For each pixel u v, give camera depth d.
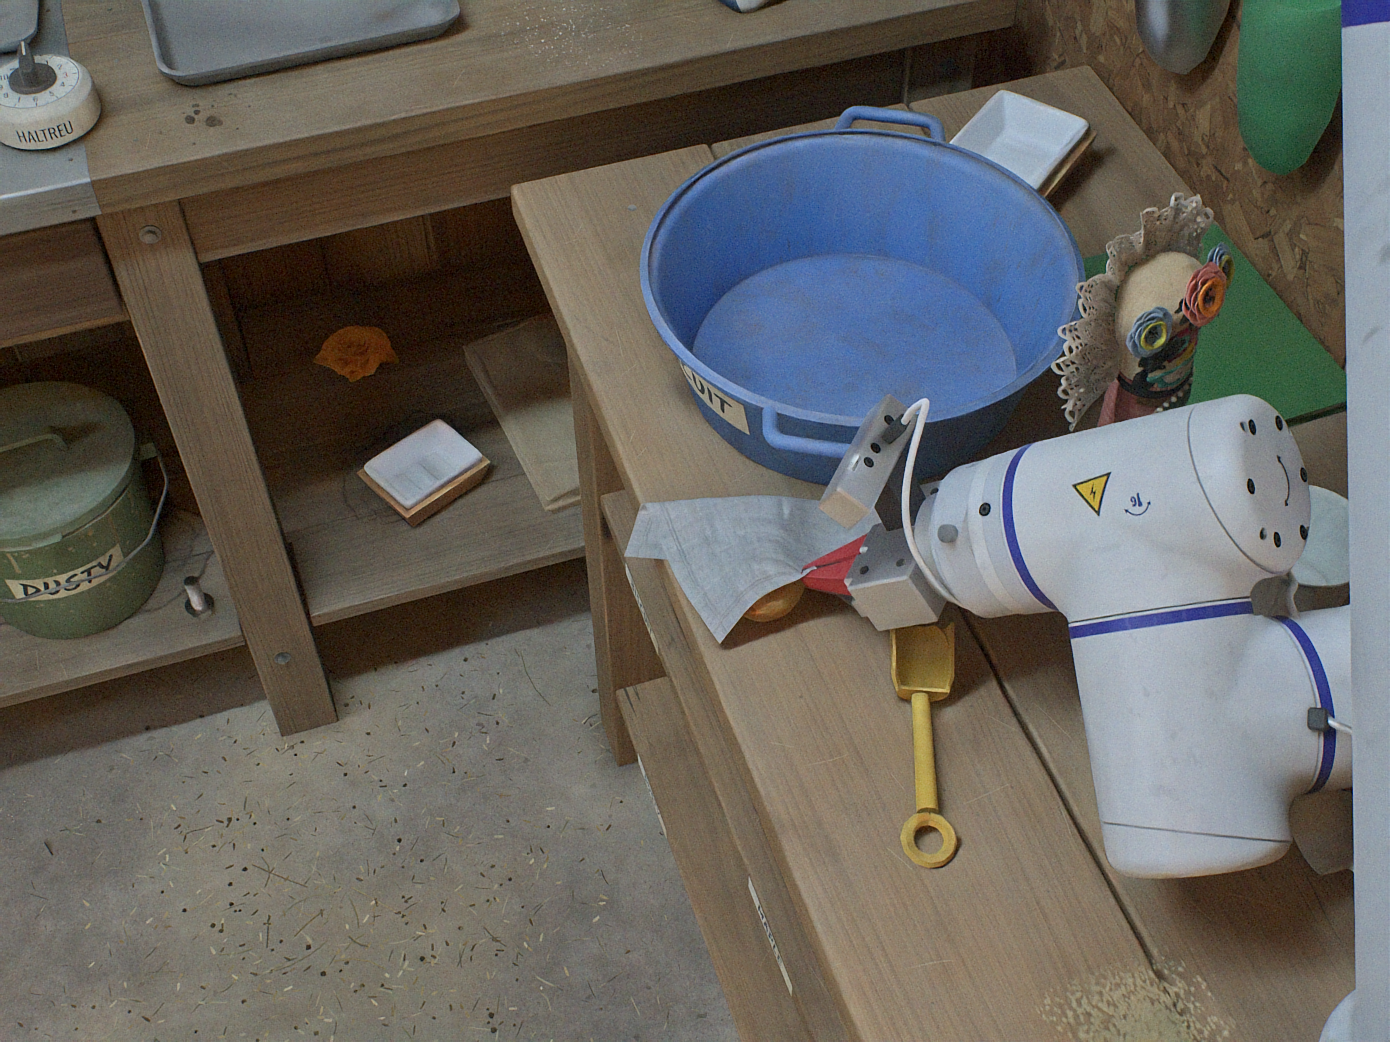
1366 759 0.588
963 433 1.179
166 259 1.476
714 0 1.516
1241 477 0.873
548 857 1.929
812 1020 1.290
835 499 0.989
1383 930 0.591
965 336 1.316
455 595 2.173
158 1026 1.805
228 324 2.144
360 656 2.112
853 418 1.123
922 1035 0.959
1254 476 0.883
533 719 2.050
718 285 1.338
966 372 1.291
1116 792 0.918
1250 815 0.891
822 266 1.369
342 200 1.500
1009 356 1.301
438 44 1.476
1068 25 1.582
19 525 1.724
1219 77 1.363
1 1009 1.818
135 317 1.511
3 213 1.356
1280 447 0.913
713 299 1.337
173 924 1.880
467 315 2.209
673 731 1.849
